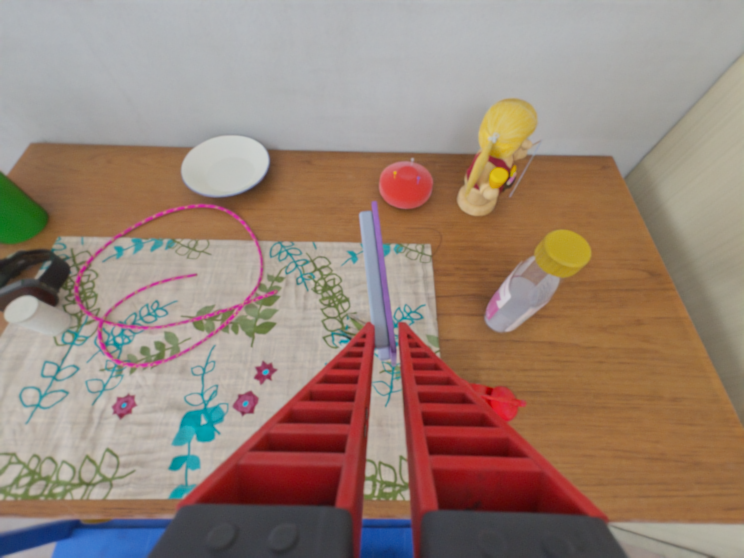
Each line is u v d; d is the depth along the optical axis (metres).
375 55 0.361
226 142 0.443
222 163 0.441
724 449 0.296
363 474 0.086
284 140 0.460
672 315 0.356
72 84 0.395
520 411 0.307
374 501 0.272
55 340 0.330
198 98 0.408
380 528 0.771
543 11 0.325
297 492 0.072
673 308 0.360
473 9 0.324
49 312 0.316
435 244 0.395
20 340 0.330
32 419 0.296
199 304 0.351
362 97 0.403
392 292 0.361
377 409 0.304
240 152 0.446
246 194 0.427
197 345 0.327
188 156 0.424
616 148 0.468
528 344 0.338
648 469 0.287
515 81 0.385
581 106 0.412
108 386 0.310
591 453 0.292
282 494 0.072
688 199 0.412
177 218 0.406
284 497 0.072
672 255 0.432
